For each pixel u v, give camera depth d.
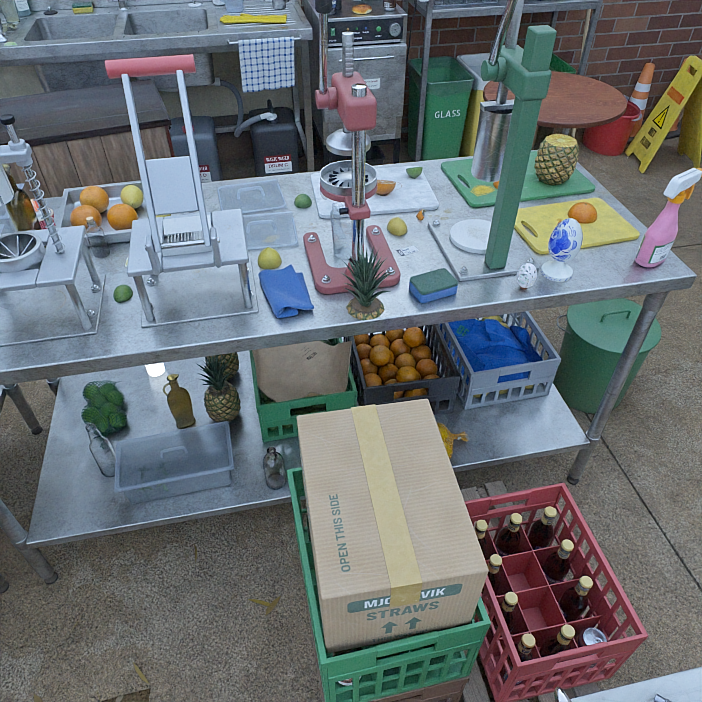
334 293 1.336
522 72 1.086
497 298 1.325
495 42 1.097
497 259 1.365
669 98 3.506
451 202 1.630
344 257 1.440
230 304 1.301
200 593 1.753
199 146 3.131
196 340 1.225
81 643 1.652
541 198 1.641
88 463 1.788
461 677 1.214
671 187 1.276
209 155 3.173
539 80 1.085
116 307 1.303
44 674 1.594
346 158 3.673
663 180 3.581
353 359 1.982
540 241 1.470
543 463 2.088
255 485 1.731
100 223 1.495
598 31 3.721
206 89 3.478
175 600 1.738
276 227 1.539
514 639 1.425
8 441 2.161
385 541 0.937
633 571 1.801
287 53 2.802
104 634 1.669
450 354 1.885
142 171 1.078
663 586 1.767
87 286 1.348
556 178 1.641
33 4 2.997
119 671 1.599
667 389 2.343
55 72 2.777
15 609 1.720
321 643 1.008
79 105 2.479
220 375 1.788
